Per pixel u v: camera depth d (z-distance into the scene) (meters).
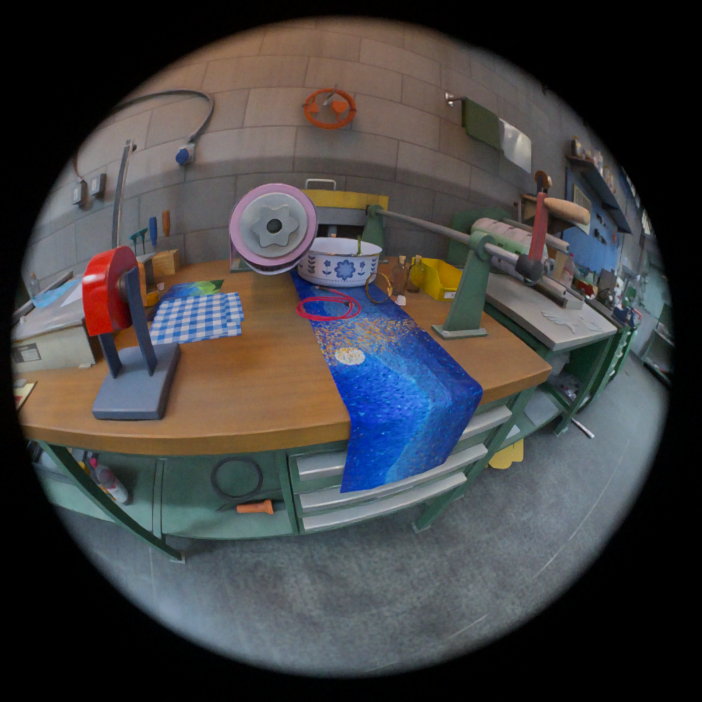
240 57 0.407
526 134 0.829
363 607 0.596
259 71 0.486
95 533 0.501
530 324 0.652
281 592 0.631
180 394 0.315
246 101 0.568
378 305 0.609
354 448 0.345
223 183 0.744
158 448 0.258
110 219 0.616
